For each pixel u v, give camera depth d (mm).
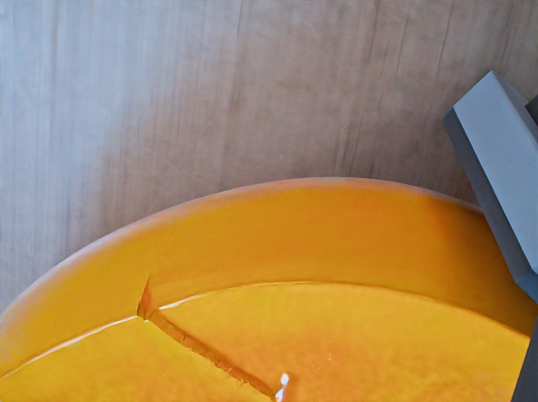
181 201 134
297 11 120
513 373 96
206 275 98
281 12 120
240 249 100
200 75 125
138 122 129
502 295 96
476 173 101
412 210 104
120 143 131
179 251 103
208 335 99
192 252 102
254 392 100
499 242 90
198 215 108
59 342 101
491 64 120
